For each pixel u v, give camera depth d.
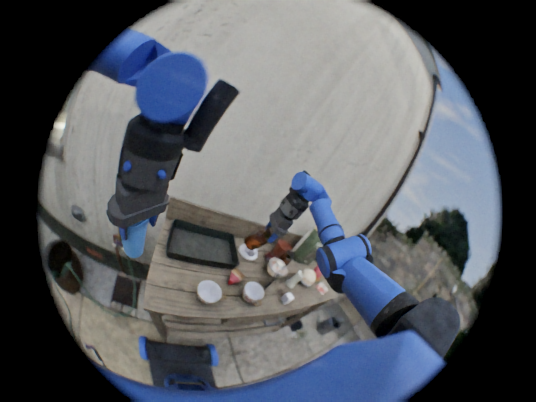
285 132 0.626
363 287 0.194
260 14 0.173
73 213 0.282
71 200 0.260
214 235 0.758
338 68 0.443
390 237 2.470
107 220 0.502
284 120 0.587
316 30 0.266
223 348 0.810
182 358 0.468
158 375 0.243
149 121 0.089
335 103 0.582
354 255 0.279
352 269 0.245
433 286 1.203
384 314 0.125
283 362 0.881
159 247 0.498
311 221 1.068
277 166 0.723
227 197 0.737
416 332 0.050
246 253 0.792
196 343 0.730
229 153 0.608
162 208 0.204
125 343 0.311
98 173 0.352
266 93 0.487
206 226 0.768
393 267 2.194
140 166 0.107
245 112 0.518
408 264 1.914
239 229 0.857
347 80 0.496
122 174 0.103
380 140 0.813
